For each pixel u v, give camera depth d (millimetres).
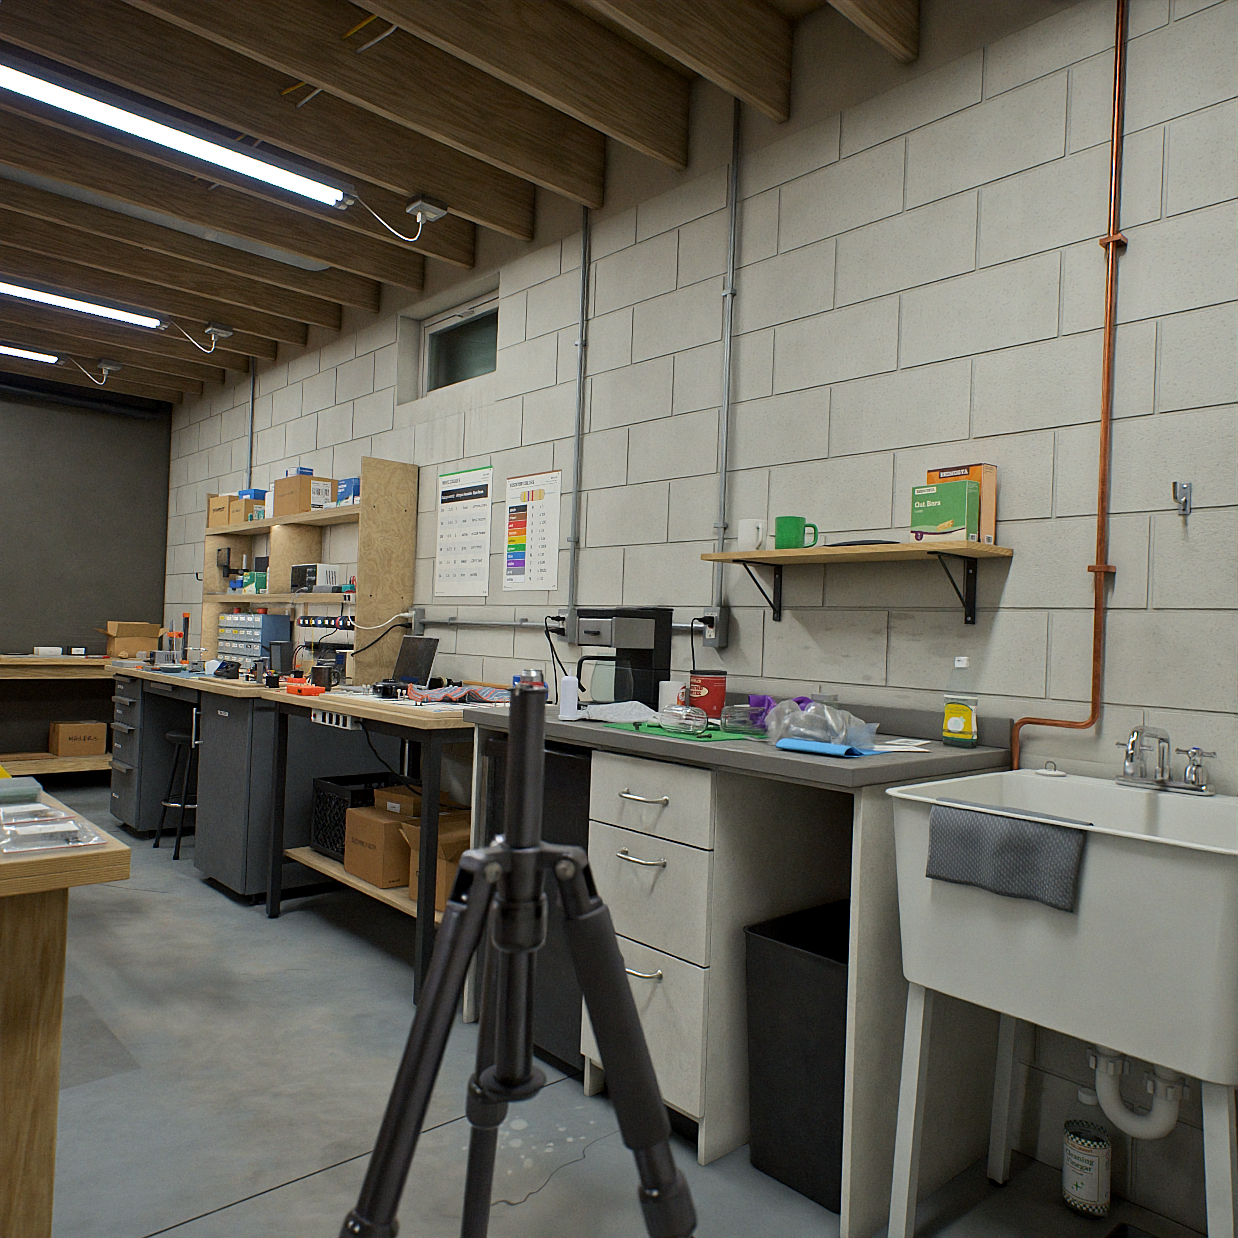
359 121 3124
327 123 3050
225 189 3627
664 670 2742
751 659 2746
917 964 1692
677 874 2083
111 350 5568
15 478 6128
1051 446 2128
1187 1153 1884
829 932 2264
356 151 3119
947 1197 1946
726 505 2839
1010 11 2241
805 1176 1924
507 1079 685
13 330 5240
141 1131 2083
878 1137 1820
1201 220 1922
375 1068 2410
